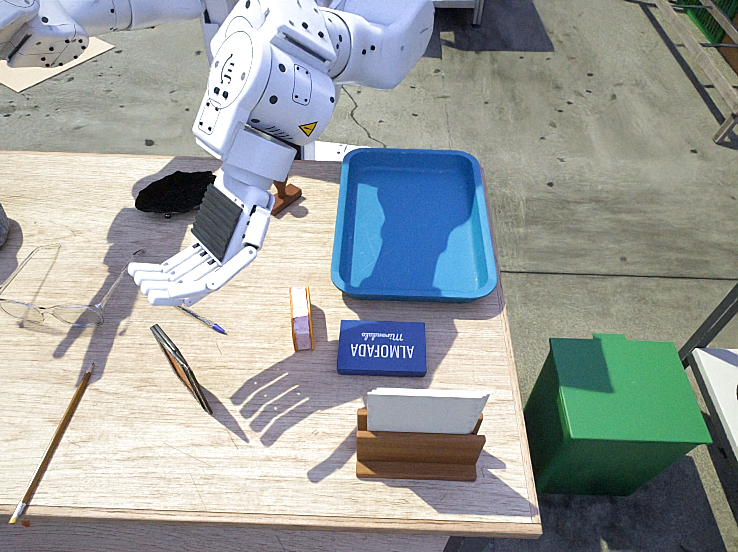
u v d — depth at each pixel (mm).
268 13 482
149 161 918
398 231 812
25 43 672
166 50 2616
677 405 1040
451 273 759
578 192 1979
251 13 500
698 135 2226
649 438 995
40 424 608
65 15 716
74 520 554
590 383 1068
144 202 831
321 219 832
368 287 740
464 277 755
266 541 963
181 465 580
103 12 763
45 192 862
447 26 2829
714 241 1825
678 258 1771
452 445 534
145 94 2359
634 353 1116
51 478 569
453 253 784
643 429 1007
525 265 1740
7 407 620
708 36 2775
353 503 557
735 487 1287
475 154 2118
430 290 699
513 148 2147
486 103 2356
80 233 804
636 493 1274
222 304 722
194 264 545
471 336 695
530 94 2410
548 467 1149
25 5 642
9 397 628
